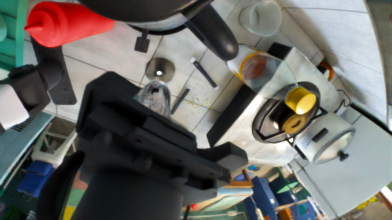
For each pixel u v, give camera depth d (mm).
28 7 179
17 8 166
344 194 513
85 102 61
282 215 2387
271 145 452
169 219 57
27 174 750
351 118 625
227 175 79
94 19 172
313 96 148
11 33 186
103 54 280
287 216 2297
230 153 88
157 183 65
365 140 530
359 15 146
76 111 338
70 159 66
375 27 144
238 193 1863
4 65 208
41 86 187
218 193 1708
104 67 296
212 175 71
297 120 359
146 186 61
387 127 482
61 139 1294
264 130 391
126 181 59
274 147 464
